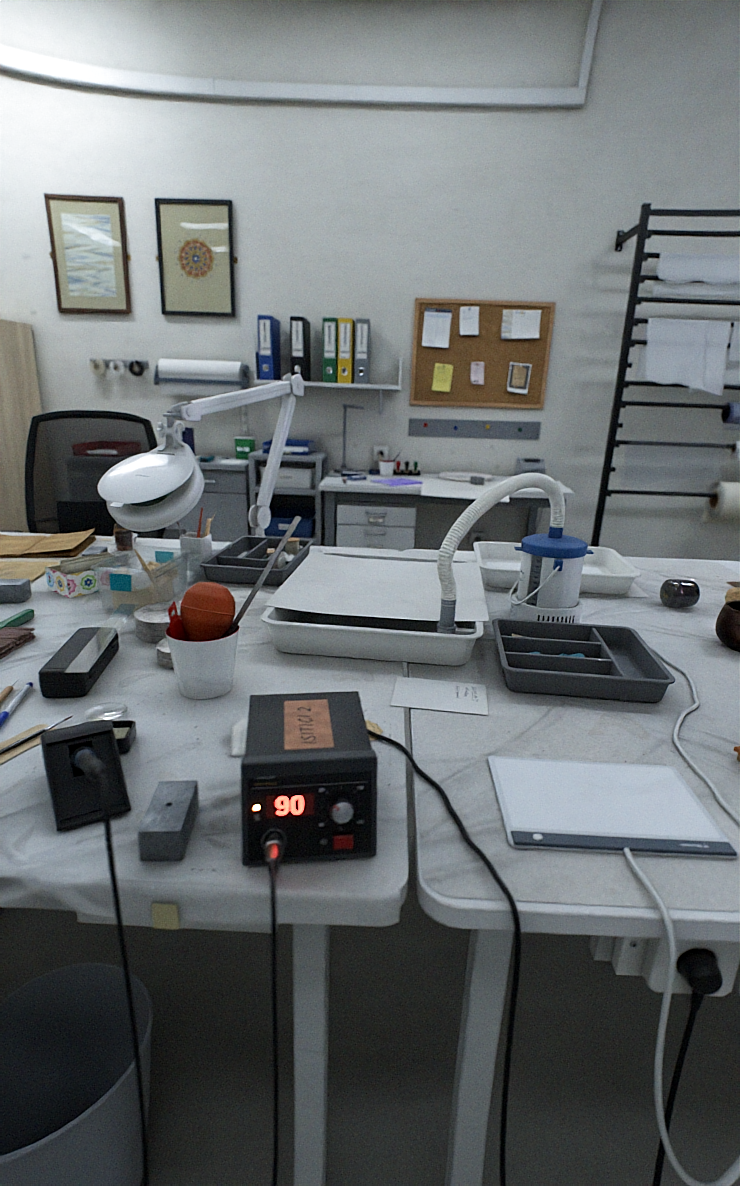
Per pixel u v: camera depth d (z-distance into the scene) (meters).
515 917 0.582
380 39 3.192
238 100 3.288
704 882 0.630
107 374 3.747
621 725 0.929
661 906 0.589
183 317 3.632
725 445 3.410
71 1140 0.837
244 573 1.513
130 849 0.648
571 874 0.635
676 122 3.261
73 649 1.010
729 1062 1.236
